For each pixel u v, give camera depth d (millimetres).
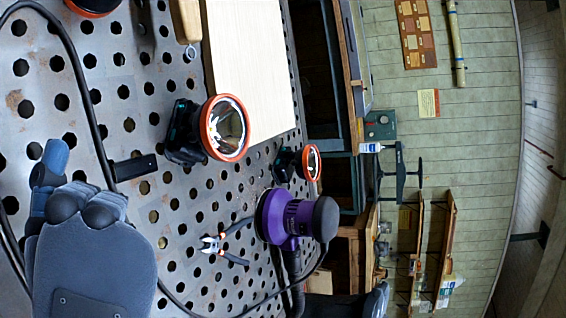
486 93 1936
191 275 354
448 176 2252
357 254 2094
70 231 86
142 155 299
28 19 164
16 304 132
